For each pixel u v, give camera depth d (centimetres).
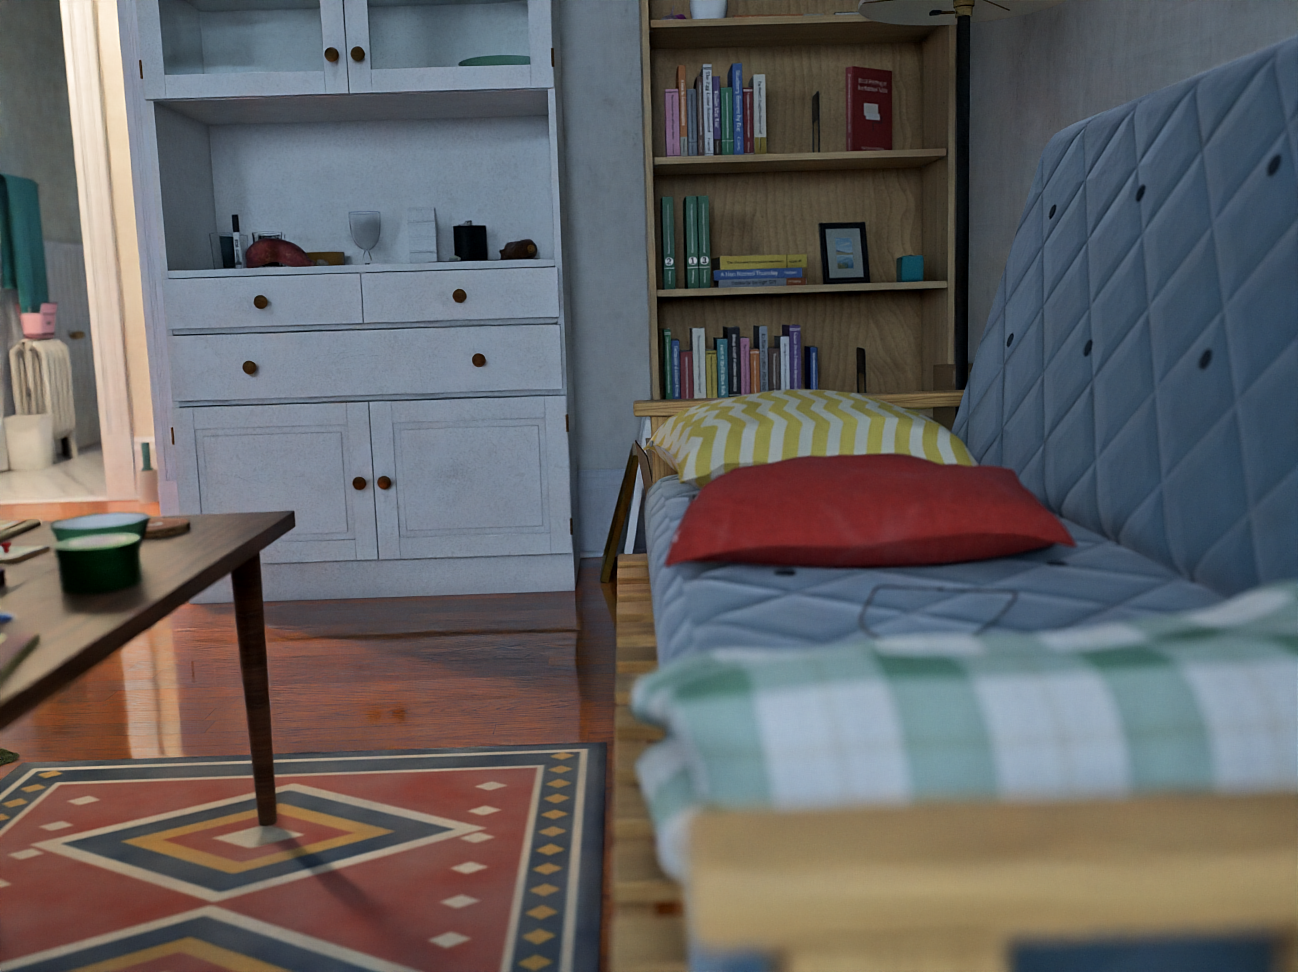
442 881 164.5
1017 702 63.1
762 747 62.7
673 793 73.2
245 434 321.8
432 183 355.6
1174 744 62.3
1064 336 174.6
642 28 322.4
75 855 176.0
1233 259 131.8
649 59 323.6
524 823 182.0
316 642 286.9
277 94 309.0
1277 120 130.9
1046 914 38.7
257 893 162.7
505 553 326.7
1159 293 147.6
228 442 321.6
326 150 353.8
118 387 513.2
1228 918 38.9
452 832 179.7
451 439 322.4
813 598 122.6
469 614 308.5
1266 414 116.8
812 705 63.2
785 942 38.8
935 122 340.4
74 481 584.2
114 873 169.9
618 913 95.6
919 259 338.1
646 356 367.5
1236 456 120.0
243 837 180.2
